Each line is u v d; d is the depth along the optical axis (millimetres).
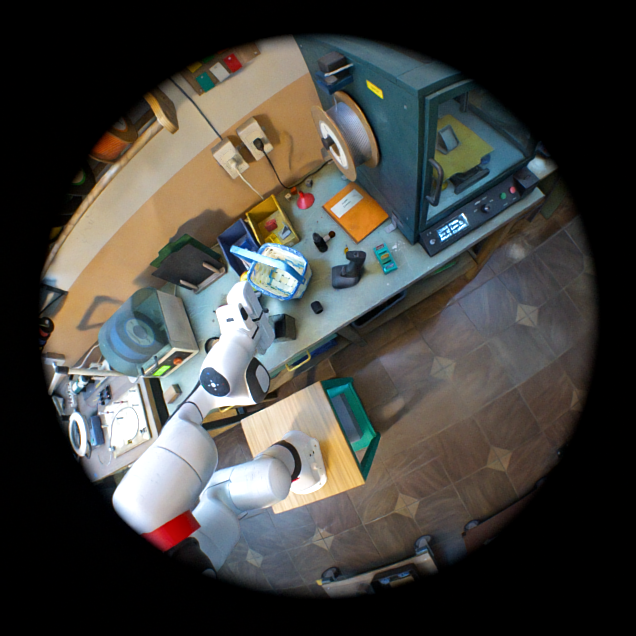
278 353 824
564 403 1123
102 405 1033
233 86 583
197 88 536
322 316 801
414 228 650
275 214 948
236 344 529
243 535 1533
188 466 328
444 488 1242
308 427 887
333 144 597
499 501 1128
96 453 997
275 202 862
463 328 1387
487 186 609
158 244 905
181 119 593
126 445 917
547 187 1174
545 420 1144
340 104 507
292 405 923
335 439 848
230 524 426
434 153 411
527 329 1271
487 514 1131
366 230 804
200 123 629
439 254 722
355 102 482
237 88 593
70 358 1141
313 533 1399
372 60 335
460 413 1301
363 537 1308
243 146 750
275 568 1411
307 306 826
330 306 800
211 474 367
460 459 1249
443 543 1165
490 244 1011
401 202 618
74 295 865
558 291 1246
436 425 1328
